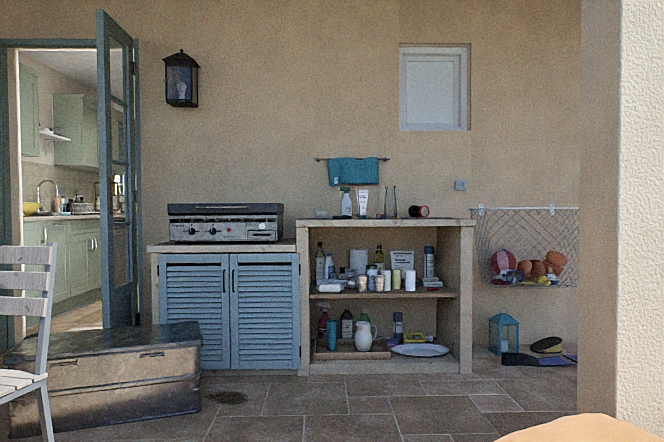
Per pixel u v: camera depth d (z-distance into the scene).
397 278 2.914
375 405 2.314
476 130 3.277
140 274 3.256
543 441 0.999
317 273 3.141
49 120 5.070
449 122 3.430
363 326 2.935
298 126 3.246
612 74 1.312
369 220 2.676
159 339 2.239
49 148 4.988
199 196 3.245
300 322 2.715
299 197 3.262
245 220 3.135
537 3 3.258
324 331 3.187
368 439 1.974
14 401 1.994
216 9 3.206
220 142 3.236
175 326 2.487
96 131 5.448
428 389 2.514
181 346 2.196
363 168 3.206
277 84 3.233
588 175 1.433
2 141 3.204
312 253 3.277
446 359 2.822
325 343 3.113
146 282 3.255
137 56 3.208
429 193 3.283
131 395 2.144
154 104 3.217
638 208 1.291
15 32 3.179
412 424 2.109
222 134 3.235
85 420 2.085
